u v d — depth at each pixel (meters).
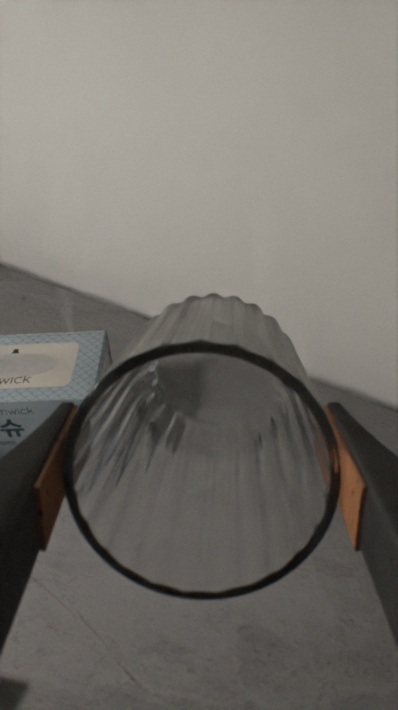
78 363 0.655
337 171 0.640
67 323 0.857
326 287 0.740
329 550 0.564
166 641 0.509
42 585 0.554
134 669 0.493
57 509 0.137
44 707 0.474
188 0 0.618
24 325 0.859
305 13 0.562
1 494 0.118
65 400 0.615
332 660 0.489
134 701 0.474
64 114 0.812
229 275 0.819
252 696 0.472
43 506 0.125
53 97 0.804
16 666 0.499
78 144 0.831
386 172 0.610
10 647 0.512
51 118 0.830
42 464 0.131
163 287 0.911
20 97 0.839
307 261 0.732
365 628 0.507
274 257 0.757
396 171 0.604
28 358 0.666
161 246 0.860
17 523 0.112
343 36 0.556
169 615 0.526
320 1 0.549
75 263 0.999
